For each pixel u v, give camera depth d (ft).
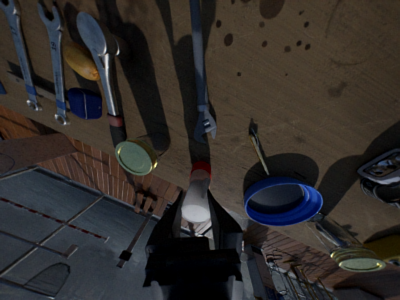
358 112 0.535
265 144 0.691
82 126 0.865
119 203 6.339
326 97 0.527
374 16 0.392
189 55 0.534
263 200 0.915
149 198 5.134
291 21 0.429
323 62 0.470
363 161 0.644
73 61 0.517
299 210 0.875
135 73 0.613
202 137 0.721
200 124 0.650
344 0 0.386
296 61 0.482
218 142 0.738
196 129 0.670
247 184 0.879
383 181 0.562
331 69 0.477
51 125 0.915
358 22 0.404
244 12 0.438
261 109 0.598
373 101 0.506
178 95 0.633
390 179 0.545
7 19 0.562
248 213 0.947
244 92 0.572
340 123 0.569
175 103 0.658
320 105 0.546
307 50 0.461
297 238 1.125
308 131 0.613
